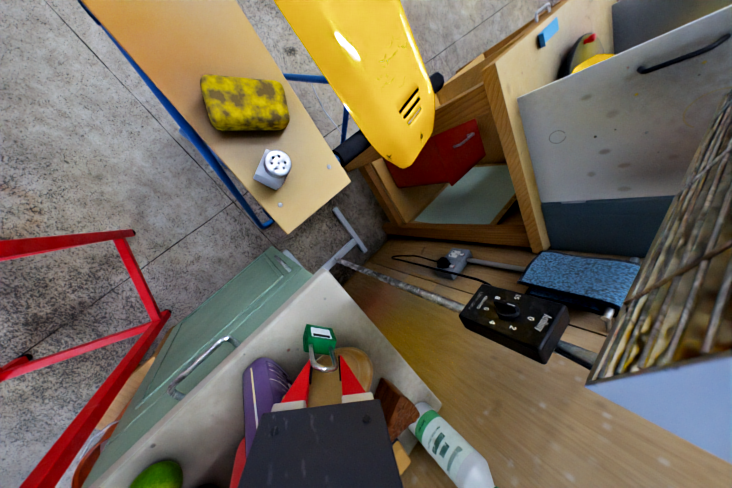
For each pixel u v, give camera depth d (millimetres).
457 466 406
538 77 587
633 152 471
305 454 137
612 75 422
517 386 539
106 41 804
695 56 353
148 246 937
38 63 740
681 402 92
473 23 1647
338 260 1267
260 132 402
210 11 346
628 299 142
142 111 873
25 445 845
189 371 384
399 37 467
